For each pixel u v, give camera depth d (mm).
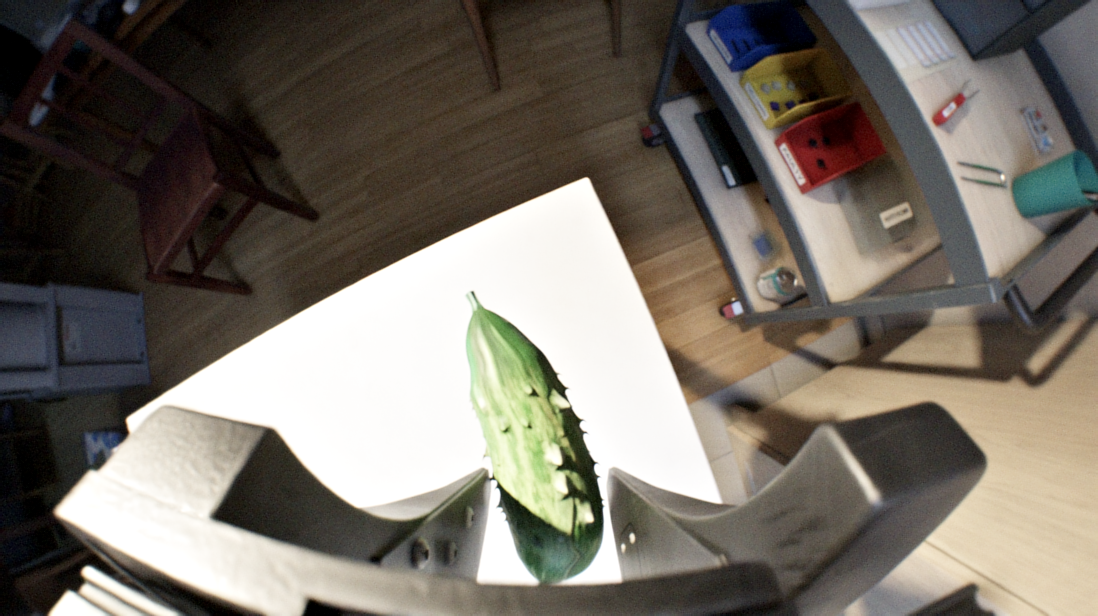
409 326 279
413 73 1217
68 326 875
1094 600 86
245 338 1184
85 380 883
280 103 1266
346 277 1167
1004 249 256
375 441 274
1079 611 88
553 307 272
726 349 1060
